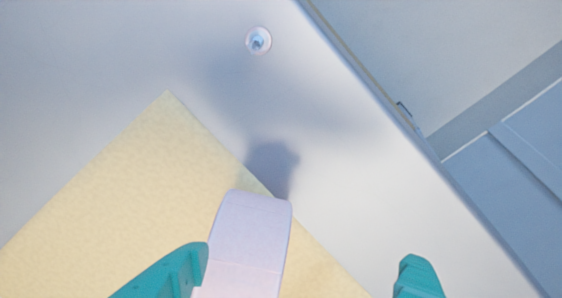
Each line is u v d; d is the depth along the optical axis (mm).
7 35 164
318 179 177
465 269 188
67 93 171
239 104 167
